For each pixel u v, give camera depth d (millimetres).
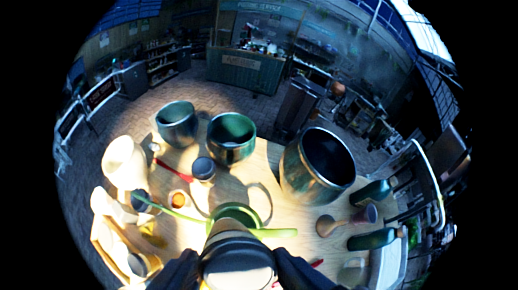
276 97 2716
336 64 3266
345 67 3197
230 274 53
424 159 190
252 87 2518
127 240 128
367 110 2116
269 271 61
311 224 338
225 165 358
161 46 1580
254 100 2377
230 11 2378
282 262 61
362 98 3413
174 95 1957
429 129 1940
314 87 1282
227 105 2067
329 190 236
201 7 2059
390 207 447
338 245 294
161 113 317
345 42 2463
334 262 250
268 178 413
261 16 2516
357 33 1956
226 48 1871
